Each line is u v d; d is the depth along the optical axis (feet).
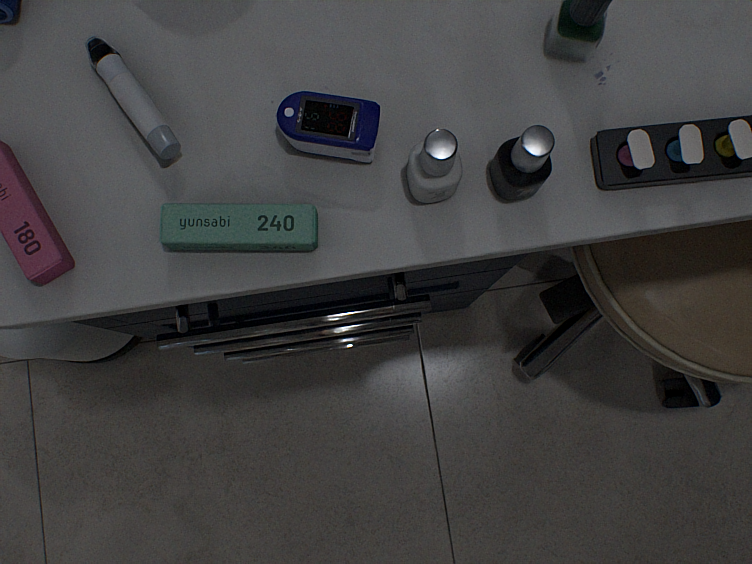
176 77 1.763
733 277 2.593
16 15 1.791
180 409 4.140
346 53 1.762
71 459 4.119
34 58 1.777
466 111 1.738
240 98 1.754
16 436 4.141
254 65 1.763
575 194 1.709
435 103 1.742
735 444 4.055
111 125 1.752
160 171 1.736
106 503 4.086
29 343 3.322
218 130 1.745
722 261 2.600
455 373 4.133
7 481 4.111
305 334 2.362
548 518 4.027
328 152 1.688
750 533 3.996
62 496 4.095
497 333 4.156
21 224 1.644
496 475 4.061
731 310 2.590
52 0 1.794
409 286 2.705
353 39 1.766
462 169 1.721
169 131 1.668
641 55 1.746
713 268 2.599
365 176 1.724
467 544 4.019
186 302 1.735
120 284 1.705
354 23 1.771
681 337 2.608
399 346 4.158
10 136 1.754
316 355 4.162
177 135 1.746
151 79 1.764
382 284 2.545
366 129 1.624
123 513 4.077
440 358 4.145
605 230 1.697
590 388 4.108
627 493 4.035
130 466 4.108
